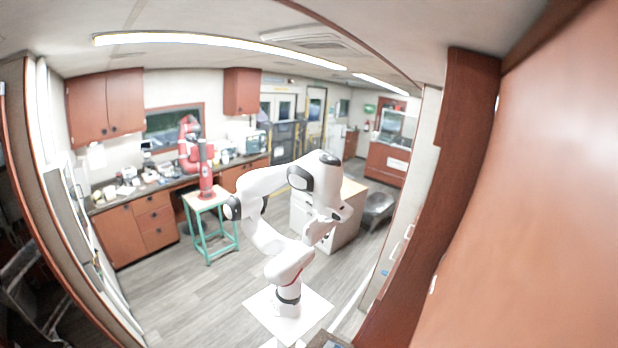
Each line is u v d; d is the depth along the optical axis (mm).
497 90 289
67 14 204
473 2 140
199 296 1831
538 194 105
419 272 516
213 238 2678
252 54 1617
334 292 2091
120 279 1718
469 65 309
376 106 5695
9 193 723
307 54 1513
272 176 803
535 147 123
